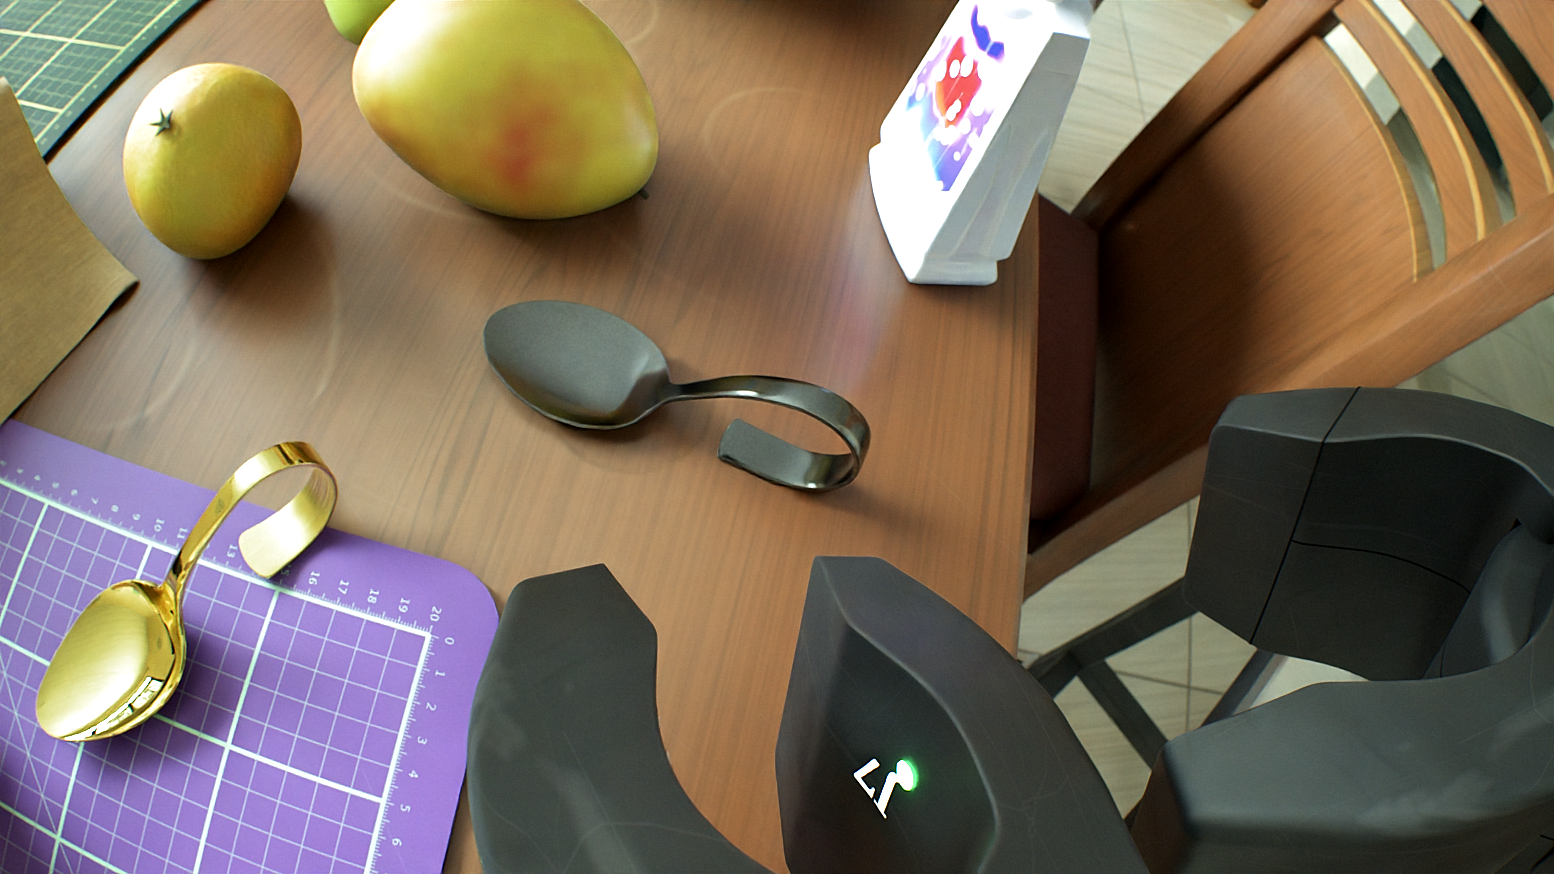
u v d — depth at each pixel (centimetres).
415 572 23.1
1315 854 9.2
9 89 22.1
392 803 19.8
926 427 29.2
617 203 29.9
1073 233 75.6
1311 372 40.1
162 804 18.0
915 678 11.3
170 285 26.1
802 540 26.2
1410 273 38.8
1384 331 35.3
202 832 18.0
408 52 24.8
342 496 23.9
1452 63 39.7
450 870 19.5
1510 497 11.9
